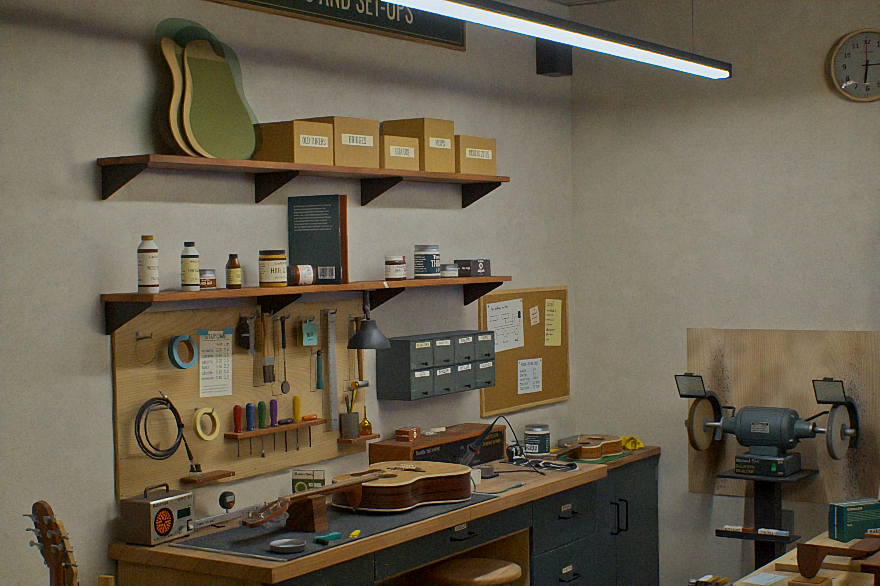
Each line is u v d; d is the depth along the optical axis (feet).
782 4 19.452
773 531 18.613
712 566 20.360
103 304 13.459
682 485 20.577
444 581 15.600
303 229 15.609
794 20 19.366
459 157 17.476
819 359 19.336
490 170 18.108
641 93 20.704
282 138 14.882
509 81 19.830
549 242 20.809
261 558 12.700
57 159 12.977
